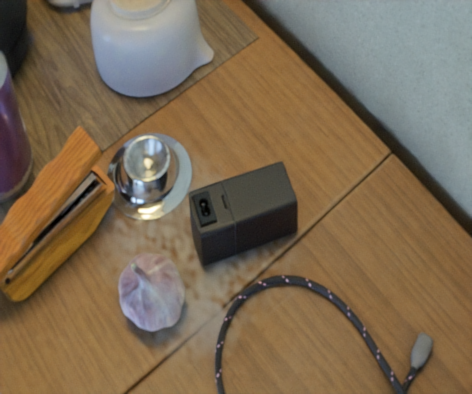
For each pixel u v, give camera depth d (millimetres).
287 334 550
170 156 617
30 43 730
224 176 632
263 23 740
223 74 699
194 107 676
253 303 565
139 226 605
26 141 604
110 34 640
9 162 582
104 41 646
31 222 529
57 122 668
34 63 713
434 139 613
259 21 741
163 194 613
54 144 654
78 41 729
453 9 517
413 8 558
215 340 548
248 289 564
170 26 643
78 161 546
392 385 525
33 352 541
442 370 529
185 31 658
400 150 667
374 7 602
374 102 669
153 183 604
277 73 699
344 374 531
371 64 645
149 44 638
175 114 672
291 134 657
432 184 645
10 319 557
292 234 599
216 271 579
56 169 546
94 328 553
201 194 566
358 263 583
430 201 616
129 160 618
